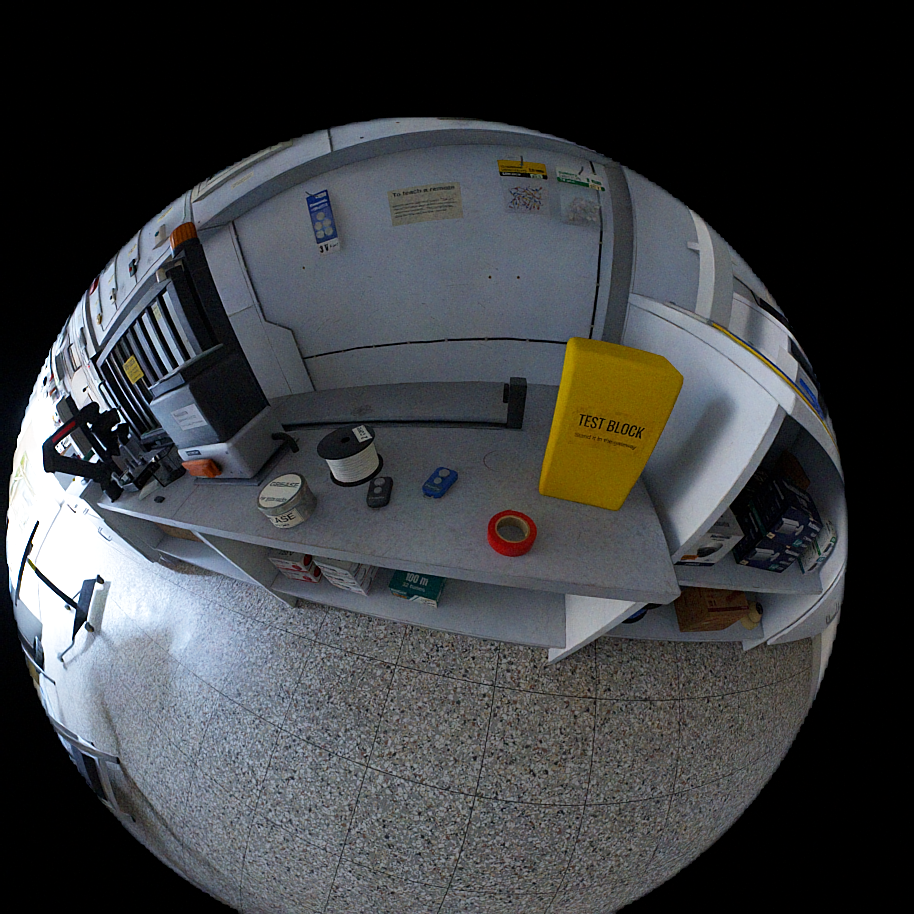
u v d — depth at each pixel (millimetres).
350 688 713
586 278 358
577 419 249
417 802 509
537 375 566
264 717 666
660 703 547
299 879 336
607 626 397
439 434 482
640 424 220
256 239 359
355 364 647
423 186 266
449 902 301
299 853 402
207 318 396
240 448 423
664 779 407
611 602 389
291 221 331
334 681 729
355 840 443
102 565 1238
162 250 232
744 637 481
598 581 268
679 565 368
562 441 277
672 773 408
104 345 482
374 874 373
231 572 836
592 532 308
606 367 196
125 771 431
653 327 305
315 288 483
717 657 564
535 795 482
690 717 490
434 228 348
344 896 311
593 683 631
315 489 428
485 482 385
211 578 1029
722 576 335
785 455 347
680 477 289
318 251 404
